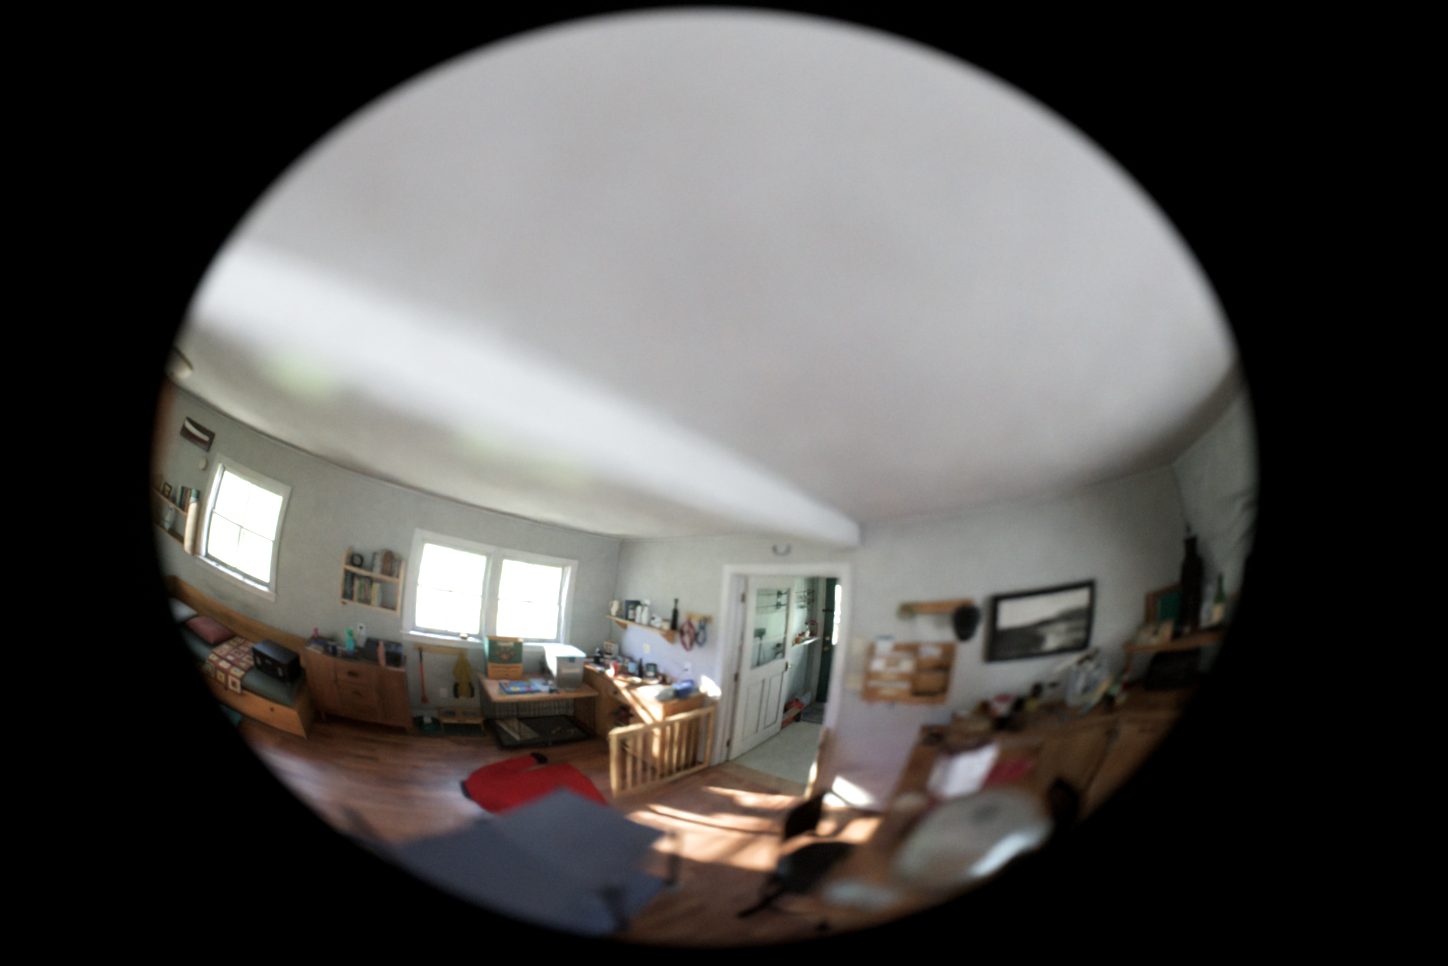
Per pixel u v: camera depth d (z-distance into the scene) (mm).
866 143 113
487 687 1610
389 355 303
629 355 510
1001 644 941
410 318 324
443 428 446
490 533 2395
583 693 2005
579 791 1022
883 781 883
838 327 406
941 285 279
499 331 427
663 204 229
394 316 299
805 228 248
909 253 247
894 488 1123
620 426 645
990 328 320
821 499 1331
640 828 427
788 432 759
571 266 314
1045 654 721
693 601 2467
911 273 277
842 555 1829
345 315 223
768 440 811
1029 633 855
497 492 1648
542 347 480
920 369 462
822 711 2706
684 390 614
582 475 665
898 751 978
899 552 1594
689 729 1789
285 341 135
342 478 1424
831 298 353
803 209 222
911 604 1411
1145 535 492
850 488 1157
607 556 3260
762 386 582
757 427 746
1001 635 965
